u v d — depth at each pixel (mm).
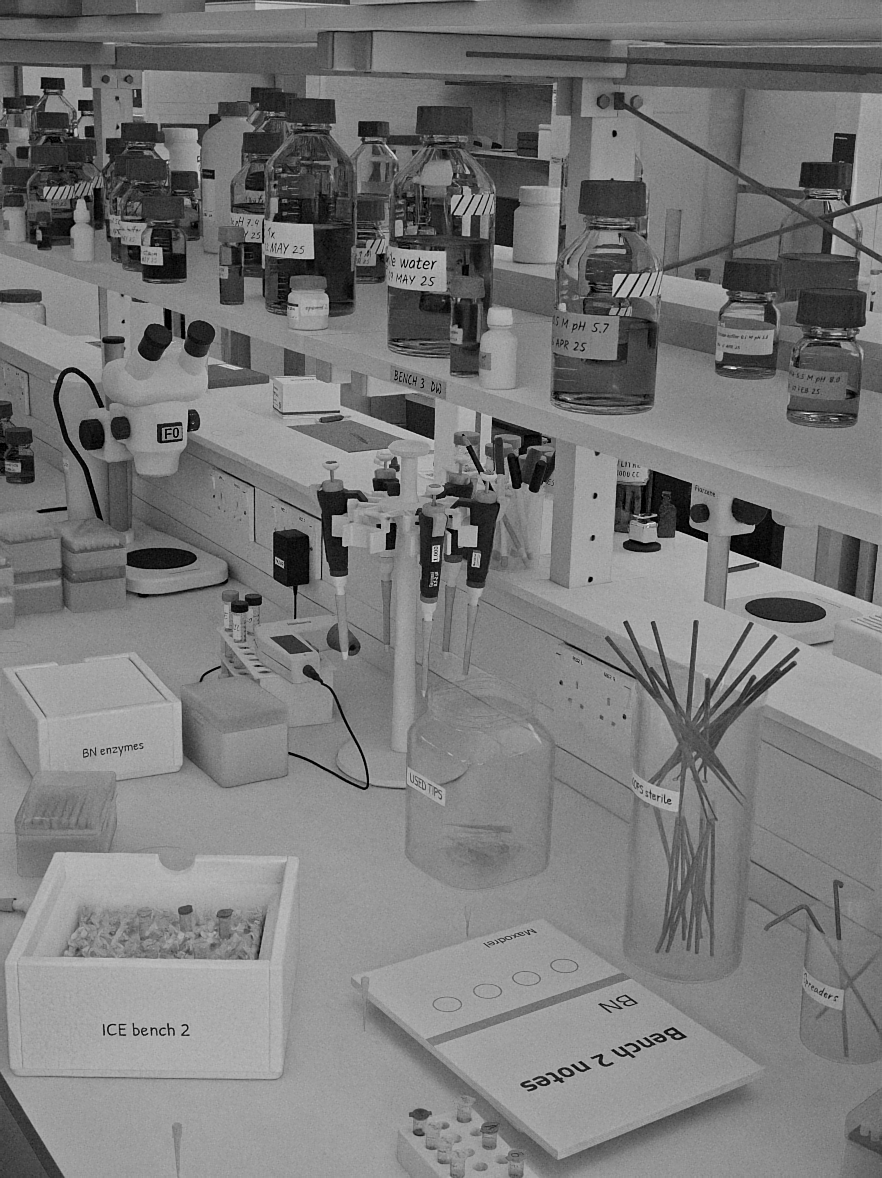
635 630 1816
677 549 2989
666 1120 1347
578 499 1934
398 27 1511
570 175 1857
